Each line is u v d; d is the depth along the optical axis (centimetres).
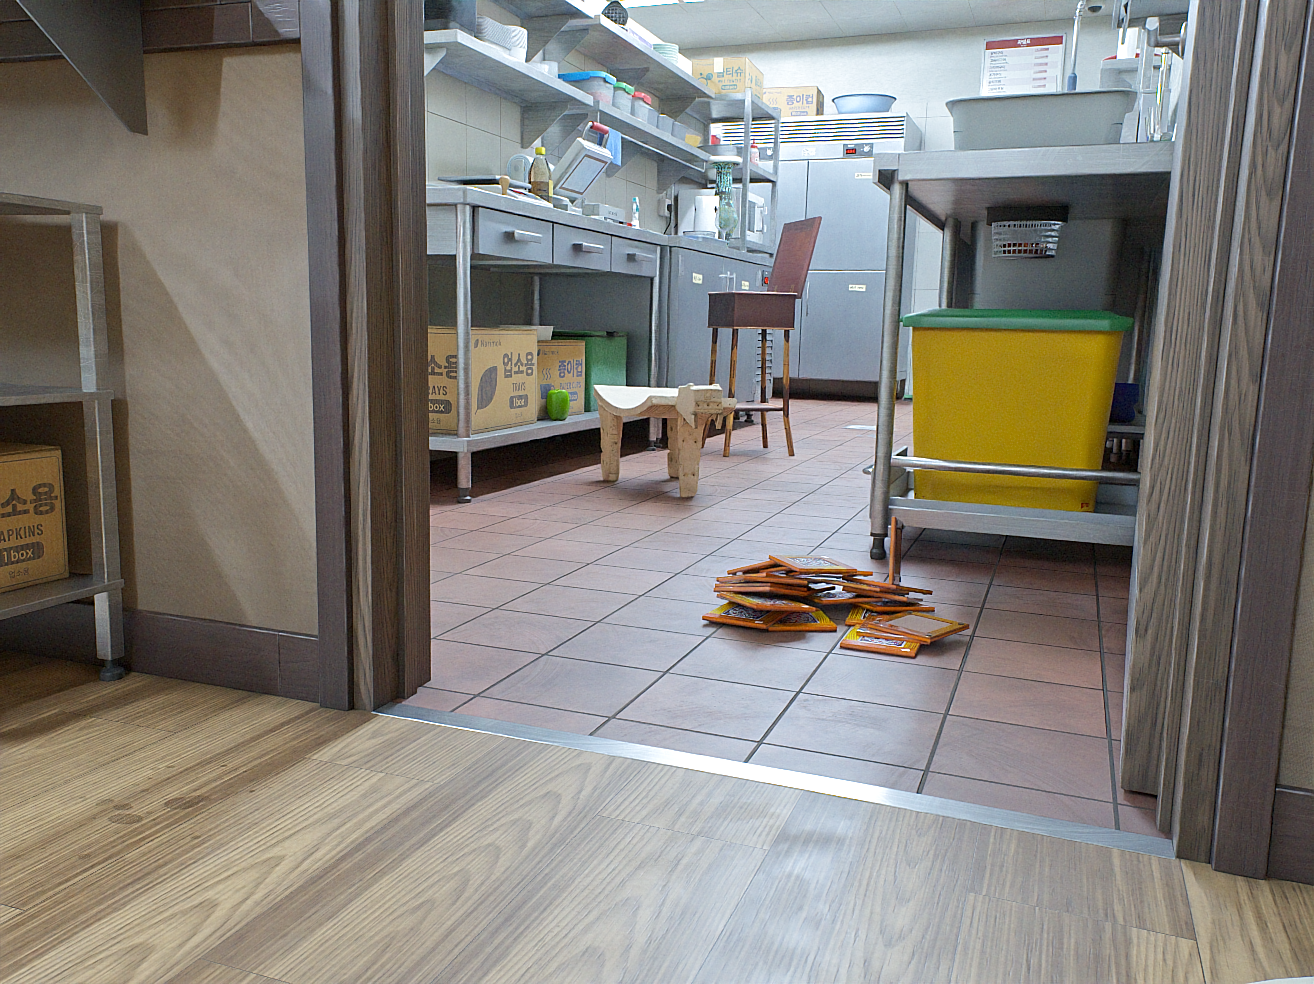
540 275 427.4
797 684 153.6
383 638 140.0
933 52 759.8
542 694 146.9
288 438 139.1
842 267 724.1
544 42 419.8
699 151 541.1
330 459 134.6
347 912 92.6
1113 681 158.9
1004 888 99.3
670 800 115.4
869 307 721.2
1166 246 150.6
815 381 820.9
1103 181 236.3
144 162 141.3
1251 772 101.5
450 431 306.3
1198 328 110.9
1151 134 347.5
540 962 86.0
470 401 294.6
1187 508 106.9
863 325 724.2
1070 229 318.0
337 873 99.0
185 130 138.3
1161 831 111.7
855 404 720.6
